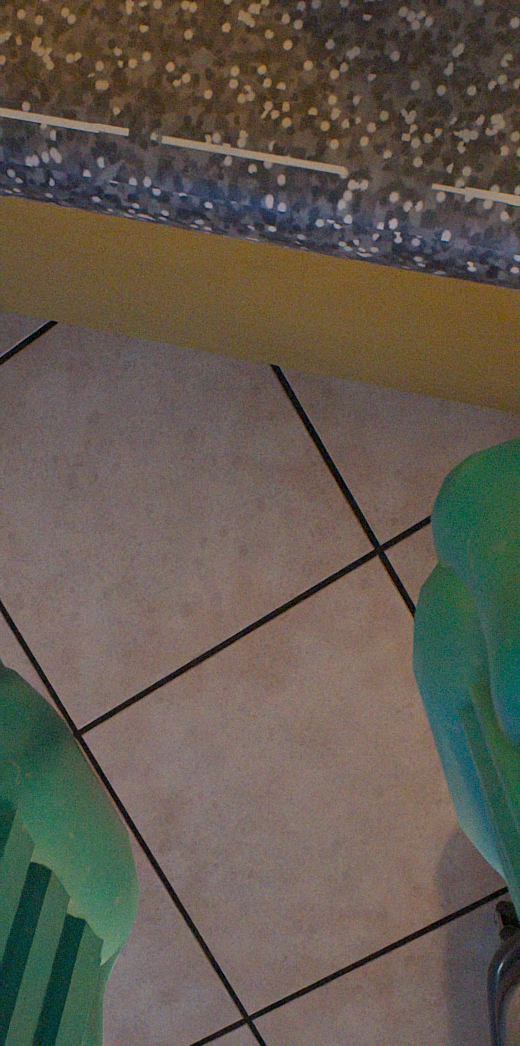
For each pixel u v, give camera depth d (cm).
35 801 7.3
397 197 27.0
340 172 27.0
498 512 5.9
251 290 57.8
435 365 70.7
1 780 7.1
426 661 6.5
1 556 119.4
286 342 75.0
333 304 56.7
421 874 117.5
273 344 77.4
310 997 122.5
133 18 27.1
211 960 124.0
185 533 115.2
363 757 116.3
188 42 27.0
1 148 28.7
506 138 26.1
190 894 122.9
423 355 67.5
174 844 122.1
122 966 126.1
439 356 66.5
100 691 120.3
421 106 26.3
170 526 115.4
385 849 117.7
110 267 60.1
